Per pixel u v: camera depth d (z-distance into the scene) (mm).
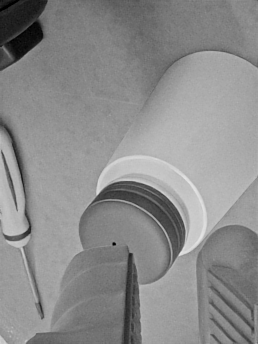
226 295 258
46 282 545
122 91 453
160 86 413
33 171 503
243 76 408
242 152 390
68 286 259
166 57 433
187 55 425
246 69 412
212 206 371
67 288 258
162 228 347
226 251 268
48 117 479
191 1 413
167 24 424
